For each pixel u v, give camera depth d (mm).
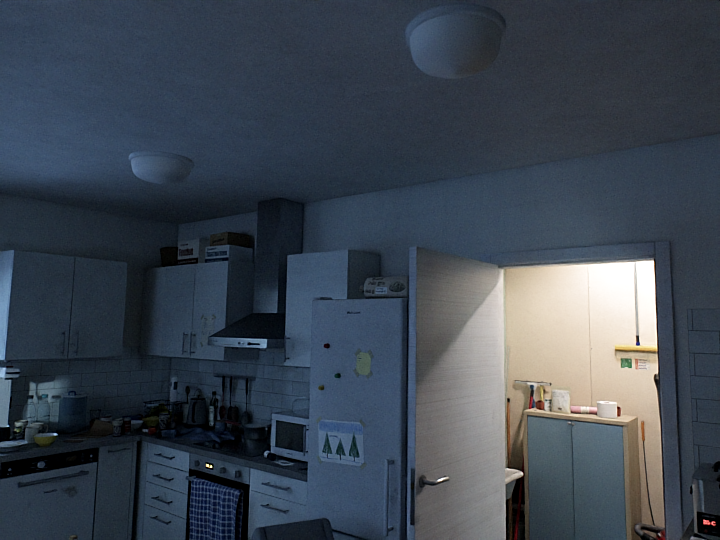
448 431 2588
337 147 2825
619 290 4105
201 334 4170
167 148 2890
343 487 2802
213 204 4200
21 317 3700
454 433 2629
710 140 2552
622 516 3611
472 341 2819
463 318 2760
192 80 2084
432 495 2452
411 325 2444
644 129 2499
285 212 3960
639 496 3795
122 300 4261
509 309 4610
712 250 2504
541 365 4402
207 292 4178
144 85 2135
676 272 2583
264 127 2561
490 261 3145
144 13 1641
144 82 2108
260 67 1969
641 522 3799
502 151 2840
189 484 3689
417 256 2468
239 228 4540
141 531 3966
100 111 2404
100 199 4101
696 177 2571
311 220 4051
